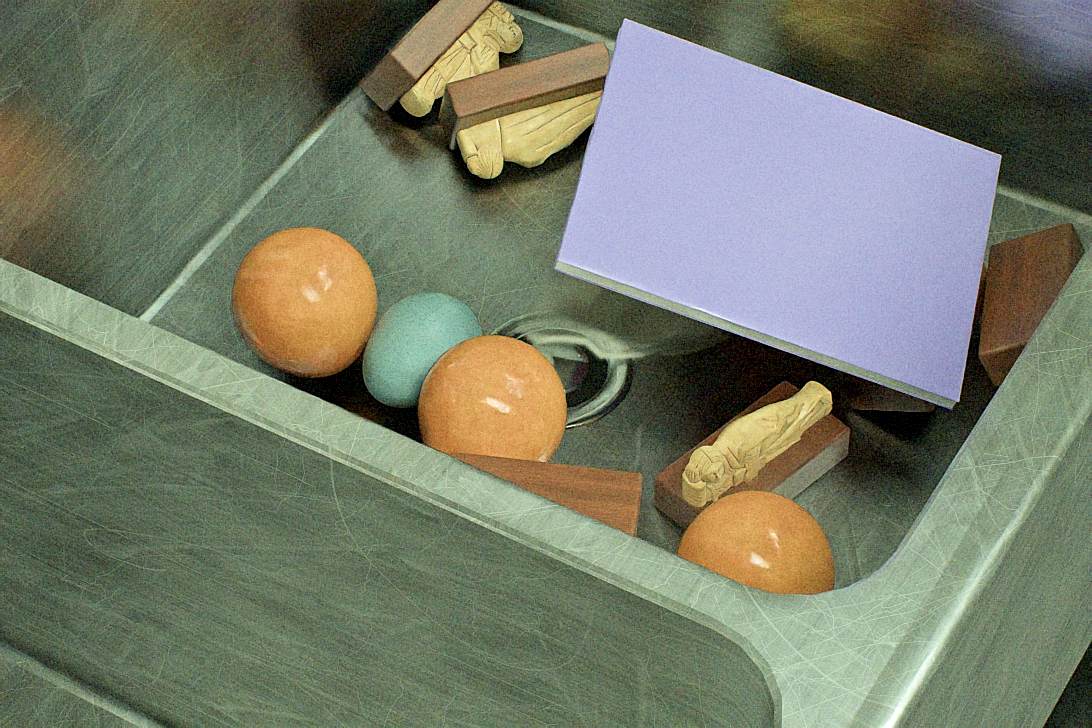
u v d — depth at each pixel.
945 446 1.524
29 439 1.298
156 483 1.263
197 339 1.590
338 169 1.682
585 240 1.471
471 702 1.242
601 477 1.445
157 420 1.229
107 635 1.381
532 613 1.171
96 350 1.220
